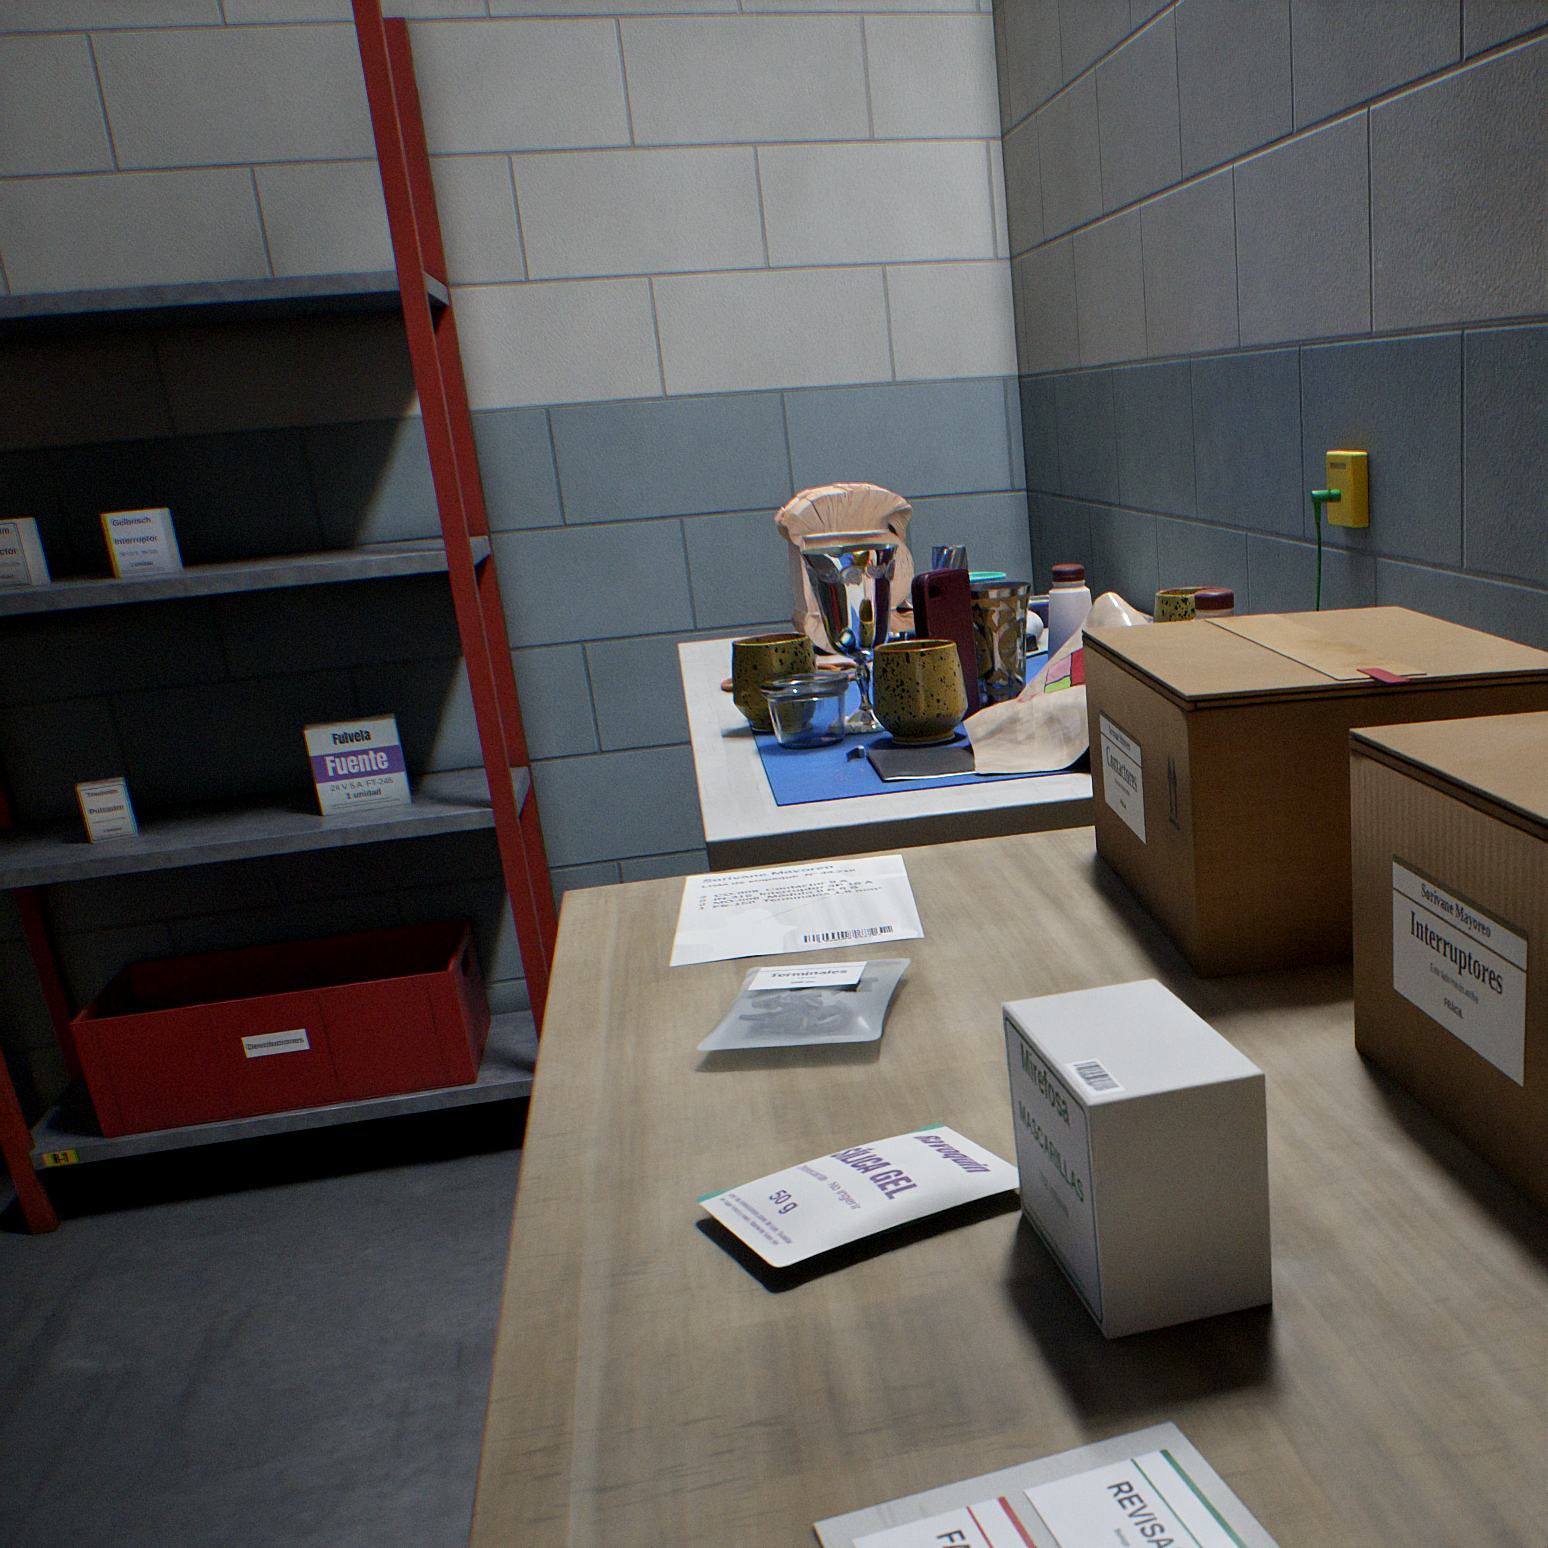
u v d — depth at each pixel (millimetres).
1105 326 2459
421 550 2597
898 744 1586
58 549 2699
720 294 2871
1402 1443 518
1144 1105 553
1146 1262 574
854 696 1864
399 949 3065
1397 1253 631
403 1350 2325
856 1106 781
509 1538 488
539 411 2852
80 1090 2926
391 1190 2821
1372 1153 712
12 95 2454
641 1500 504
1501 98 1277
